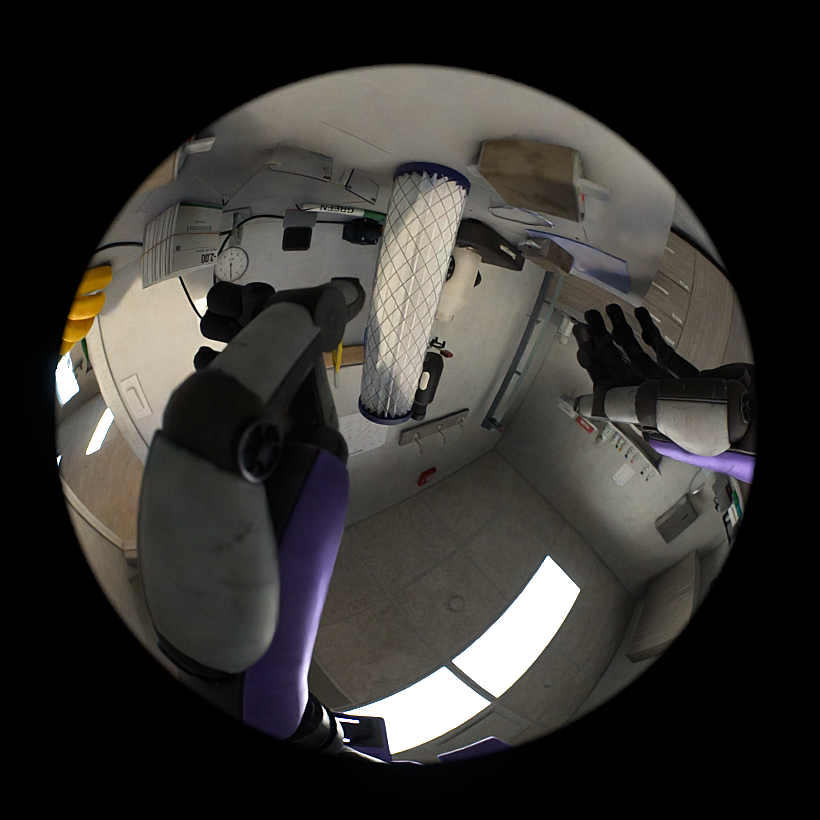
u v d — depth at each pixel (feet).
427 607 2.929
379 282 0.487
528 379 4.972
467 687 1.282
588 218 0.191
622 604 1.870
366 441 2.612
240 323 0.338
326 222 0.846
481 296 2.133
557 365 4.566
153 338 0.569
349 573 3.279
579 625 1.980
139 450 0.706
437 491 5.336
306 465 0.214
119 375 0.399
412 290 0.485
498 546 4.206
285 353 0.181
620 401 0.354
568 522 4.817
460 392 3.214
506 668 1.556
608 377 0.493
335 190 0.408
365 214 0.659
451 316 1.120
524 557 3.949
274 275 0.963
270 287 0.340
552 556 3.932
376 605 2.839
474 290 2.014
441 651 2.105
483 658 1.891
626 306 1.633
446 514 4.816
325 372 0.337
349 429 2.297
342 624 2.367
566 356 4.277
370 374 0.646
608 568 3.209
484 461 6.522
